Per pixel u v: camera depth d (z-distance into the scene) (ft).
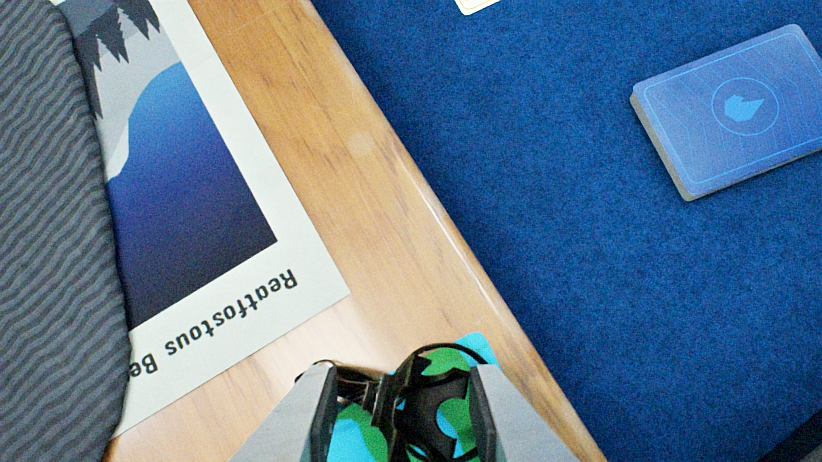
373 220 0.577
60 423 0.545
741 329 0.798
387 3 0.999
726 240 0.830
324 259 0.571
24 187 0.614
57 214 0.601
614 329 0.819
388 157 0.592
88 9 0.683
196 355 0.563
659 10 0.932
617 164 0.878
